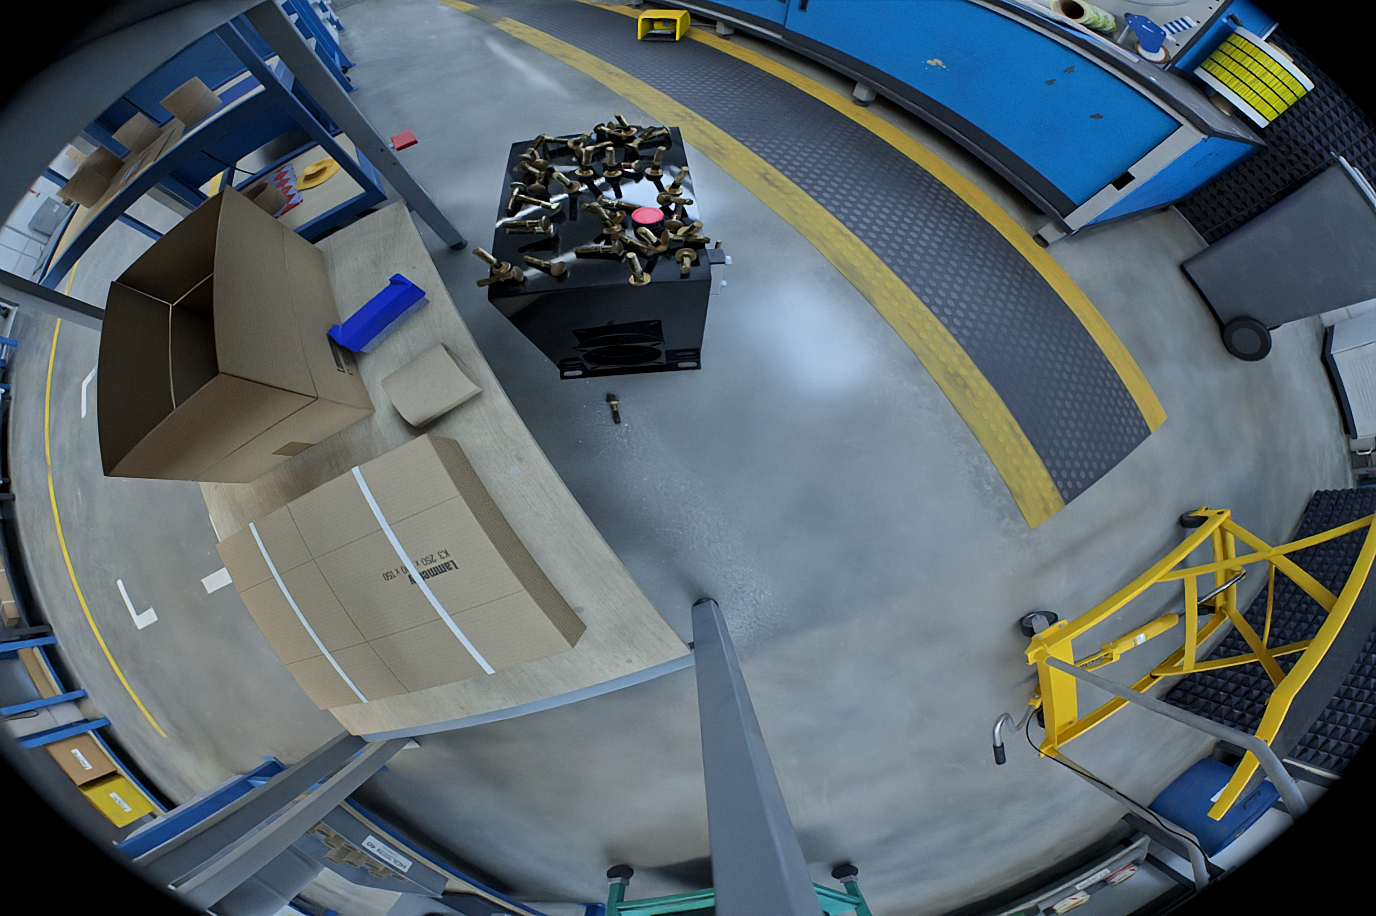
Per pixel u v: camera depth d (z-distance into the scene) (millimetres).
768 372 811
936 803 616
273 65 344
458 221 884
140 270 366
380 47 1189
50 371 853
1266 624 349
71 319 326
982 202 897
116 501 753
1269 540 714
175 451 348
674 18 931
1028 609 720
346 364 548
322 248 623
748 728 283
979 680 692
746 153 915
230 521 532
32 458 773
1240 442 781
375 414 564
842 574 744
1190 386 813
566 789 647
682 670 711
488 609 442
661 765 666
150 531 741
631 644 509
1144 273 879
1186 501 754
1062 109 495
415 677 422
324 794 352
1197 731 571
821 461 781
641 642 510
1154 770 550
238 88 328
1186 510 749
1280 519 725
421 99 1014
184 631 688
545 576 521
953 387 802
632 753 672
